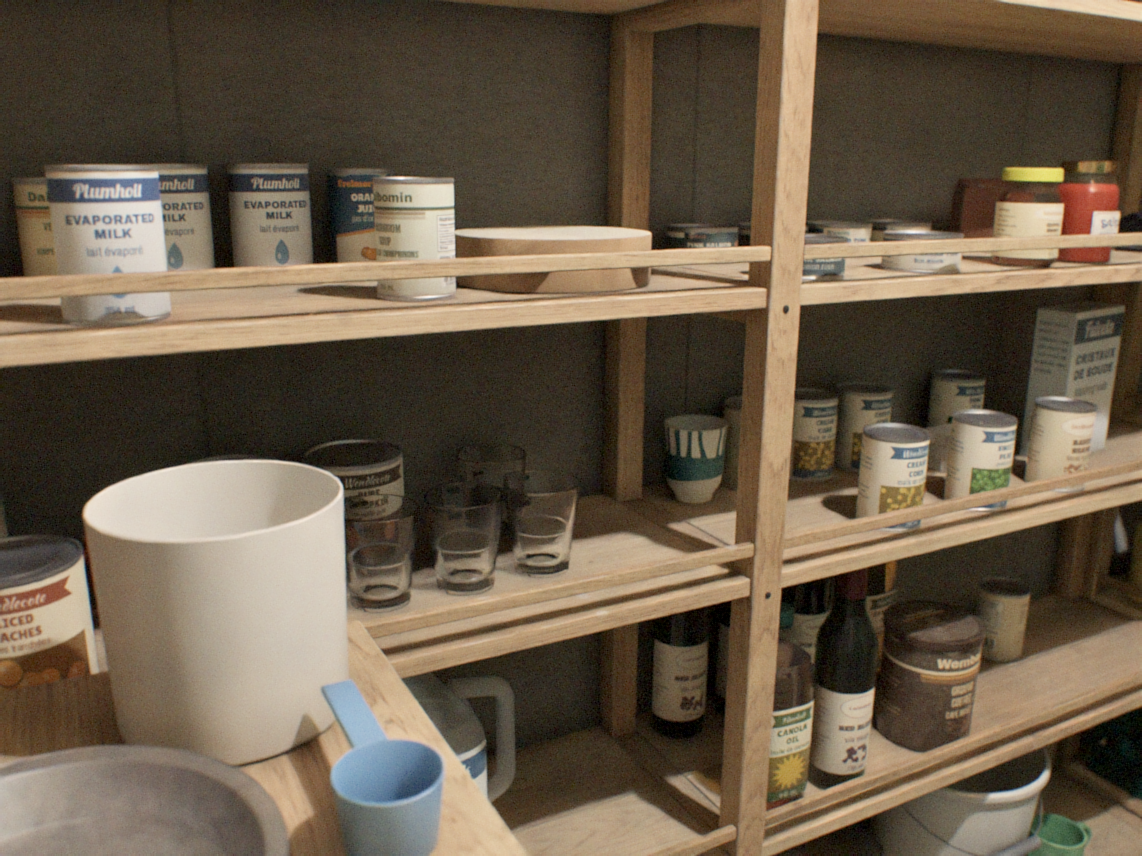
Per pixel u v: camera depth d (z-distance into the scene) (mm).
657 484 1324
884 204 1410
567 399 1239
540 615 939
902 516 1107
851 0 1013
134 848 523
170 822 542
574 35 1132
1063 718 1392
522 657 1298
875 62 1344
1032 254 1160
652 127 1207
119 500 646
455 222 1117
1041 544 1773
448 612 861
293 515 702
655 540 1128
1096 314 1398
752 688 1055
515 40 1101
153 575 557
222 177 991
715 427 1271
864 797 1218
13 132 897
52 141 914
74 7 897
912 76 1381
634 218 1176
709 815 1185
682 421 1281
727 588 1012
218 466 695
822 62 1303
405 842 504
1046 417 1293
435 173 1093
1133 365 1700
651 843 1134
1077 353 1388
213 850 523
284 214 935
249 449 1067
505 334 1179
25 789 537
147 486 667
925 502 1260
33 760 548
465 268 795
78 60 908
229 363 1037
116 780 550
